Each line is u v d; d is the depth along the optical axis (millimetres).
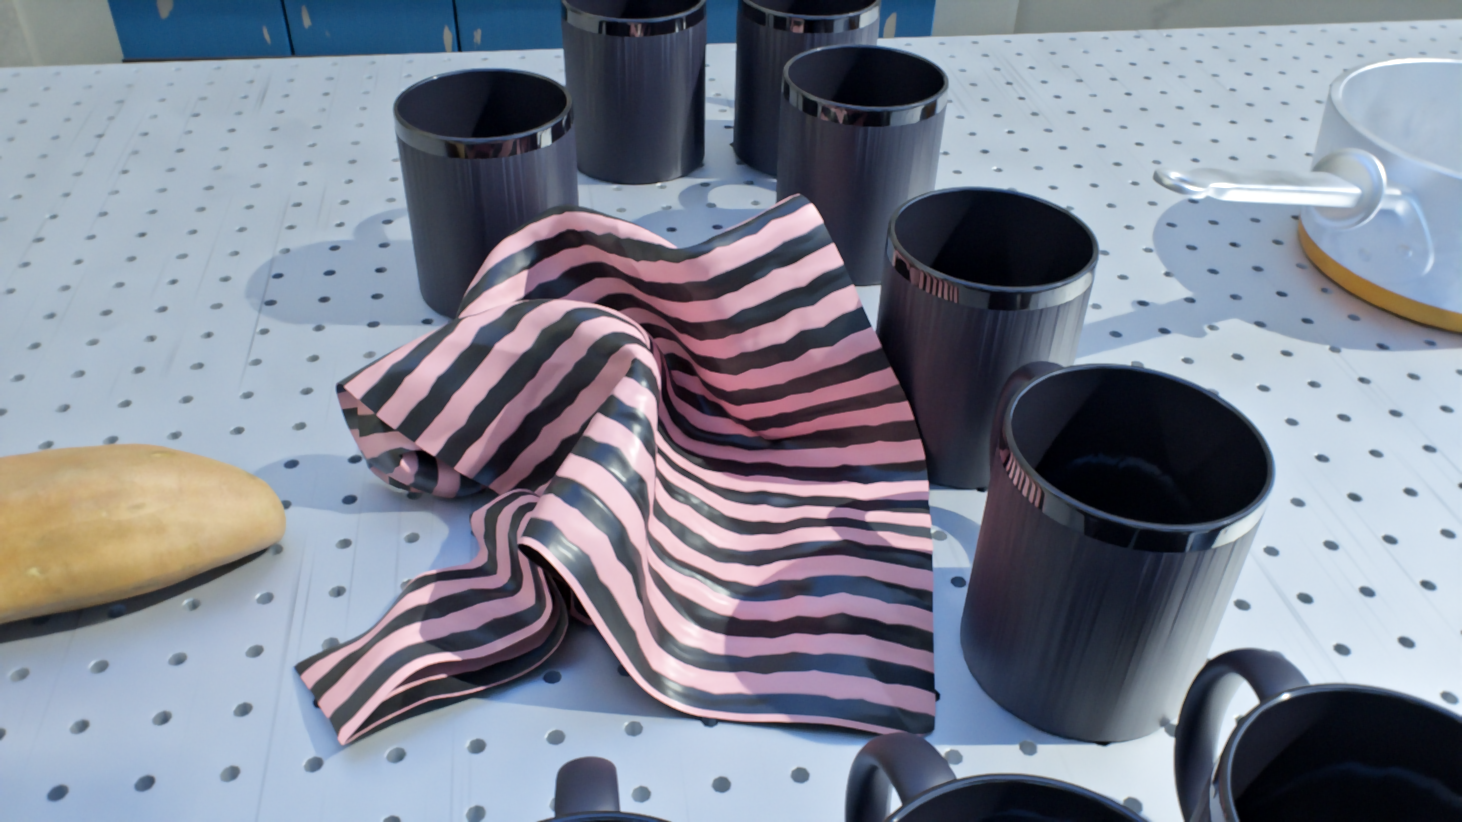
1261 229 672
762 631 425
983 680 409
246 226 645
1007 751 392
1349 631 437
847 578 436
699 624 425
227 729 390
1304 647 430
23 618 413
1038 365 420
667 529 444
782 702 397
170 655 414
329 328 572
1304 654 428
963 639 421
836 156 572
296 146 721
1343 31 923
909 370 472
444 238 551
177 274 606
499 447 461
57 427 508
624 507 392
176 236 635
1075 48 880
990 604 393
